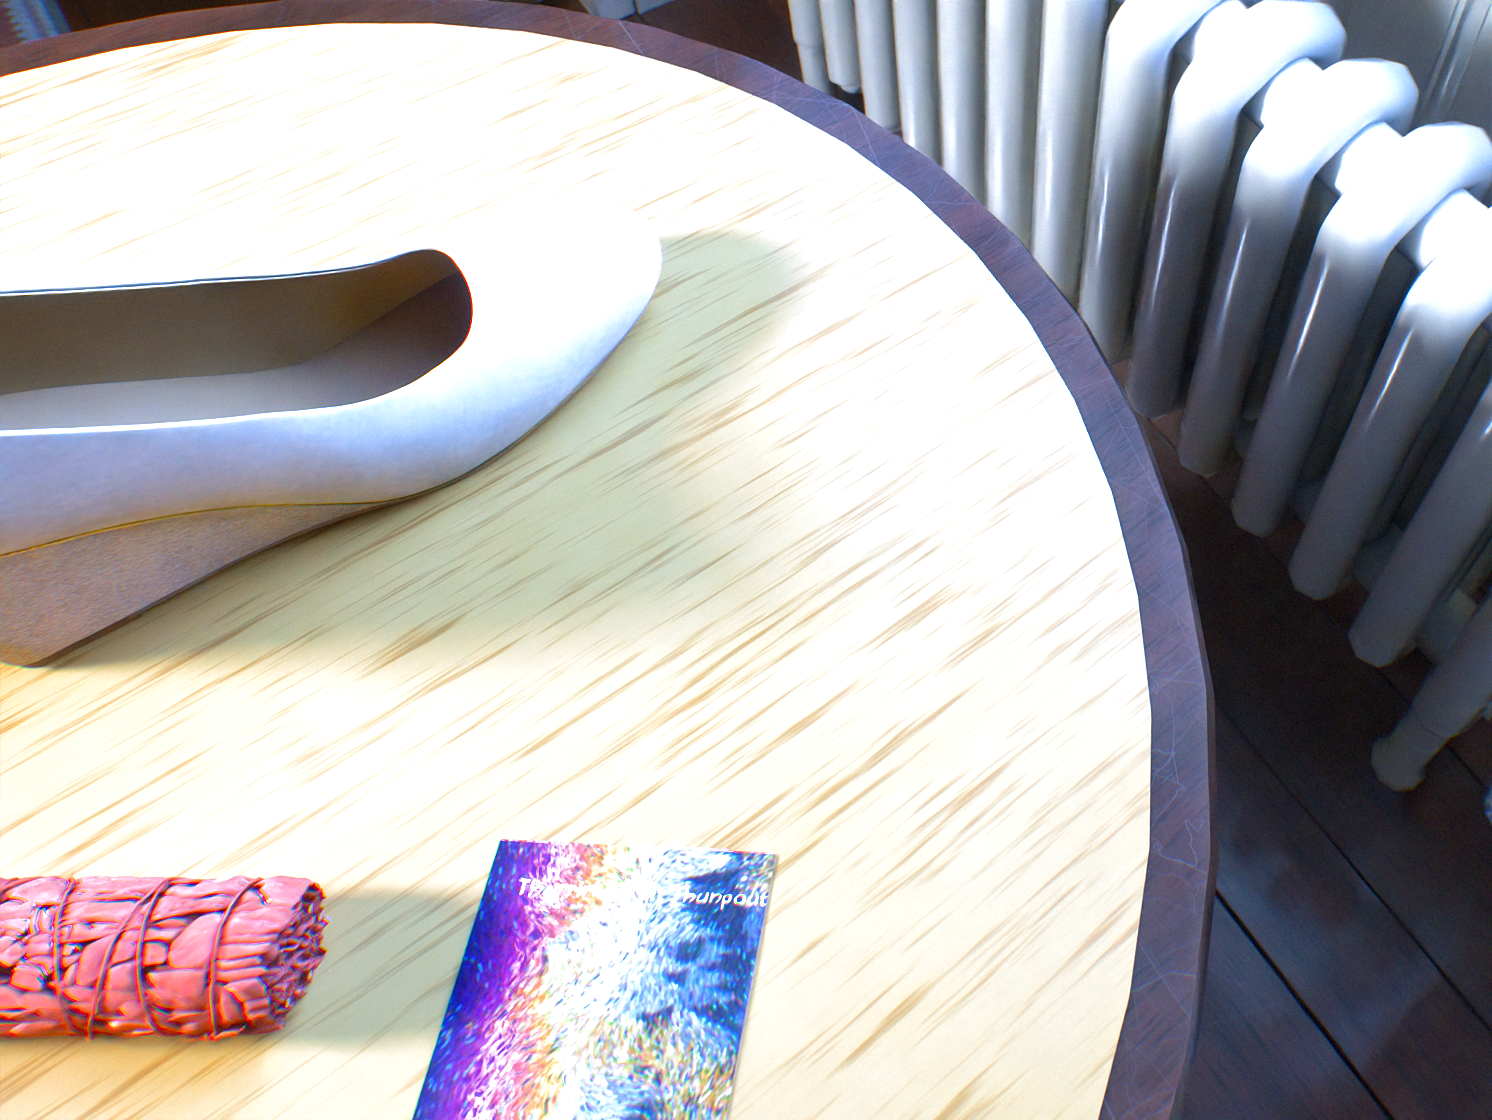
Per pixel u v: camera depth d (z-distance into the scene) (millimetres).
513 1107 336
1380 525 931
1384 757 981
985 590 437
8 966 318
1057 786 400
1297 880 938
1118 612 437
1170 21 785
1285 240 780
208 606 406
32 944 319
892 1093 347
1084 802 398
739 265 509
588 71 564
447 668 402
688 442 459
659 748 394
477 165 525
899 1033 355
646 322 488
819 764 397
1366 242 706
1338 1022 885
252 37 555
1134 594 442
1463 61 1070
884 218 531
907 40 1043
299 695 393
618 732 396
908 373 486
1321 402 831
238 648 399
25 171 500
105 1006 318
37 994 317
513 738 392
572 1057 344
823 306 501
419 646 405
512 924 361
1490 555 917
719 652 414
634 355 478
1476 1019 895
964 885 380
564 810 381
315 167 516
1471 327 686
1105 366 499
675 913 367
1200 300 967
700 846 379
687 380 474
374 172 518
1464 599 928
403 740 388
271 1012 329
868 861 381
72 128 515
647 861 374
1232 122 774
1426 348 696
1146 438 486
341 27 564
